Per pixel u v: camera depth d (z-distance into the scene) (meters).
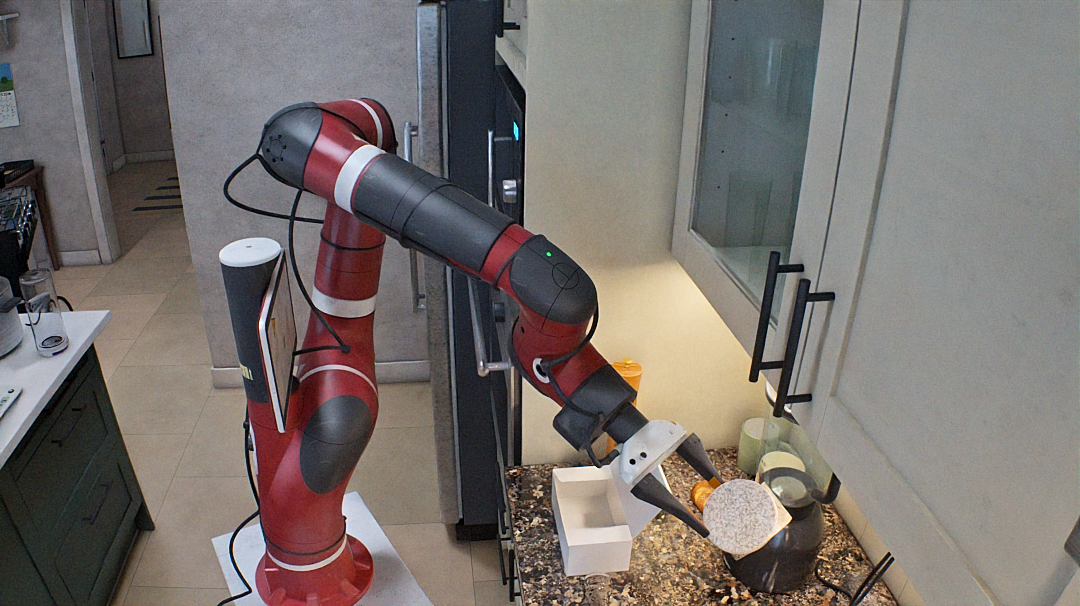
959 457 0.529
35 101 3.975
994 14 0.455
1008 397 0.472
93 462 1.948
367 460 2.821
